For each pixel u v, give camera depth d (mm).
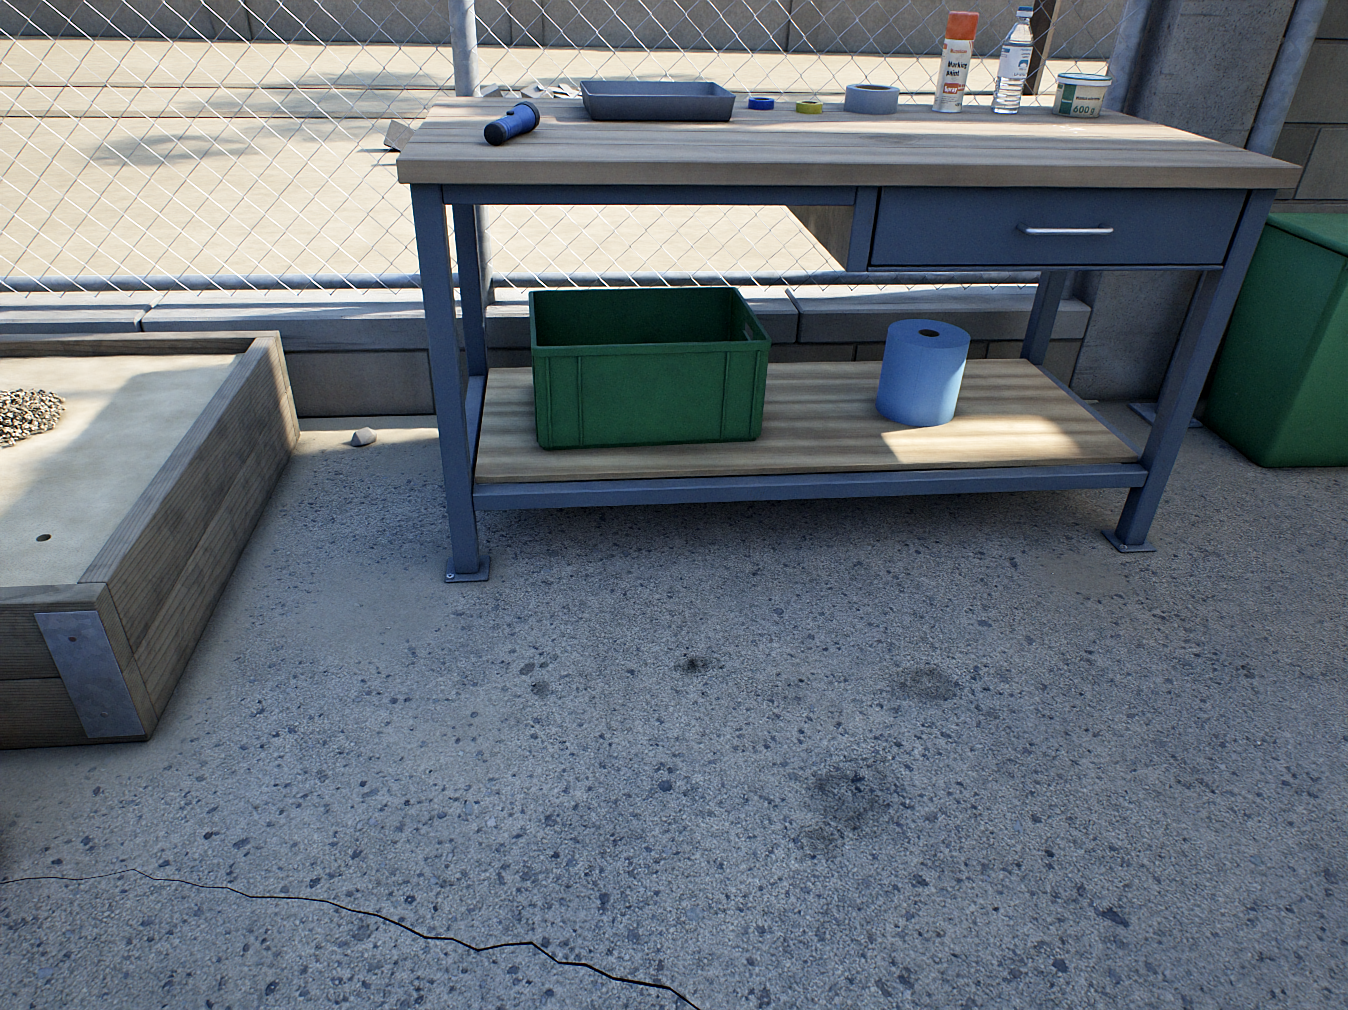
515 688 1612
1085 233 1605
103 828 1334
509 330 2417
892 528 2101
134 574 1449
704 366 1865
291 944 1189
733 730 1541
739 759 1486
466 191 1486
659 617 1796
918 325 2091
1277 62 2172
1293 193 2477
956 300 2599
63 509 1599
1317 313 2188
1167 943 1227
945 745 1526
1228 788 1463
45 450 1784
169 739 1486
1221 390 2546
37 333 2277
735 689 1627
